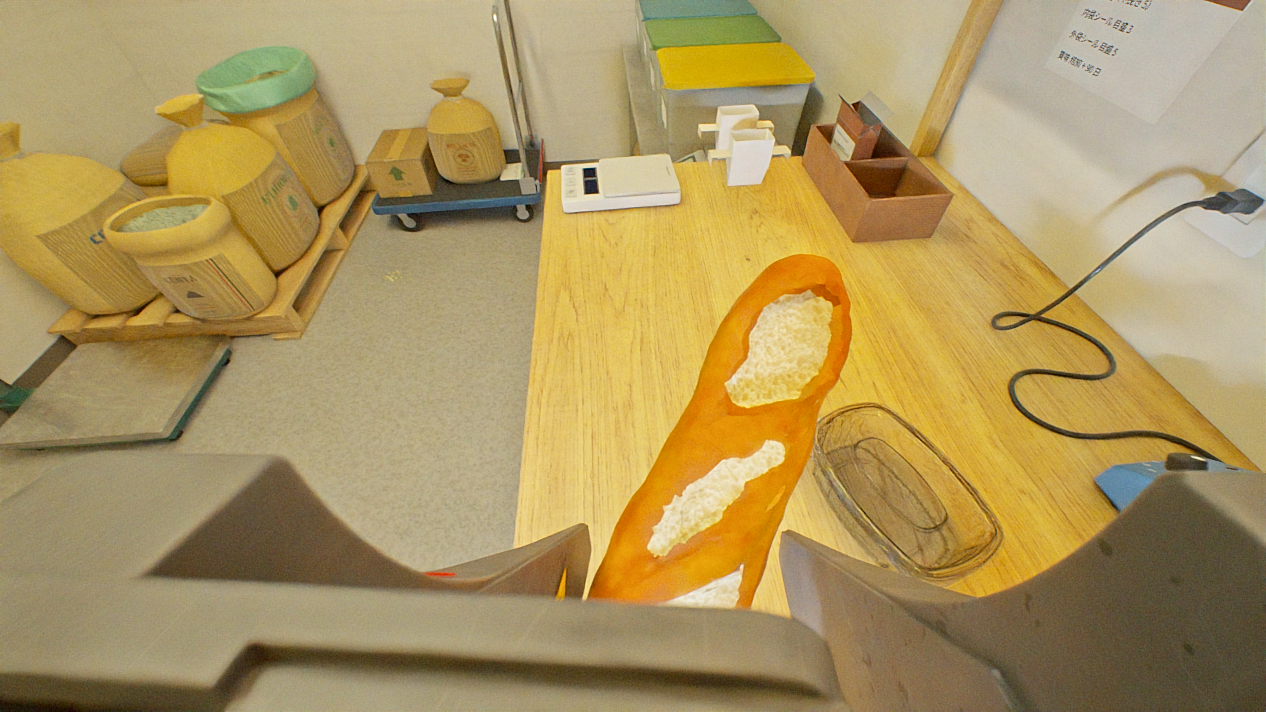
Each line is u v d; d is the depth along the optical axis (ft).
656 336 1.884
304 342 5.741
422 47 6.789
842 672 0.289
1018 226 2.280
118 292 5.290
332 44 6.681
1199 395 1.614
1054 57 2.038
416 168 6.625
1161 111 1.663
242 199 5.276
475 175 6.944
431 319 5.959
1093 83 1.885
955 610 0.179
